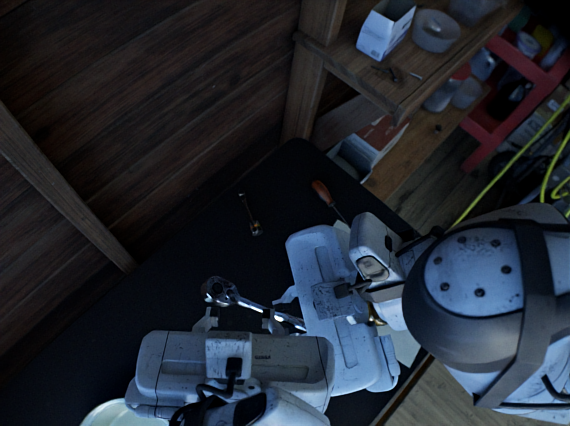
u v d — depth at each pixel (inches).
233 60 26.65
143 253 39.31
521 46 44.62
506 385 7.67
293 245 16.81
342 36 29.05
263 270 29.85
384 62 28.17
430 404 25.68
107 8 16.19
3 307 27.09
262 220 31.33
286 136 42.73
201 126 30.16
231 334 10.67
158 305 28.71
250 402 9.80
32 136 18.54
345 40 28.89
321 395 11.84
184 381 12.42
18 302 28.22
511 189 59.78
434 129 46.79
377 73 27.71
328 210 31.78
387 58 28.35
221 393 9.03
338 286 12.67
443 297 7.58
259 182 32.55
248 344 10.34
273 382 11.91
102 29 16.91
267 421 9.12
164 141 28.09
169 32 20.26
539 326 6.27
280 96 36.47
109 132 22.82
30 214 22.59
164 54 21.31
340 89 46.96
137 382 12.47
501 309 6.73
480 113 61.44
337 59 28.08
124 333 27.93
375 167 44.46
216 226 31.05
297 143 34.02
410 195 65.81
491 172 65.16
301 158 33.48
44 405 25.98
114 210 29.59
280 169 33.04
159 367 12.91
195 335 14.10
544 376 7.81
